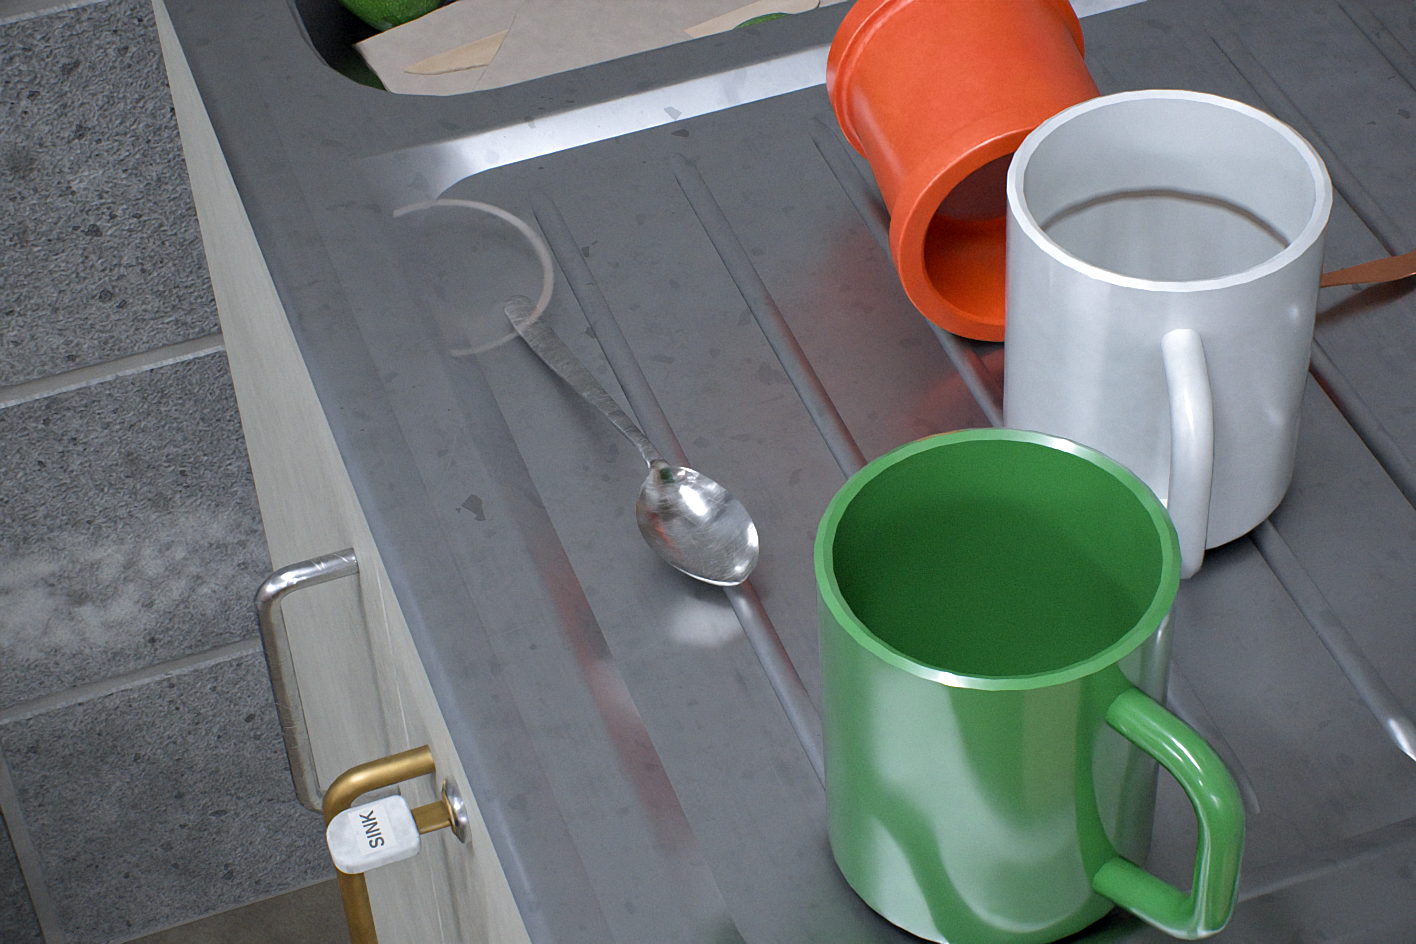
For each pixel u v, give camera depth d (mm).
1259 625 760
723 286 865
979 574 704
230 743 1736
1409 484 791
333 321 849
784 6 1193
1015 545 696
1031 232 725
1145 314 714
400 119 919
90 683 1668
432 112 921
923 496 682
